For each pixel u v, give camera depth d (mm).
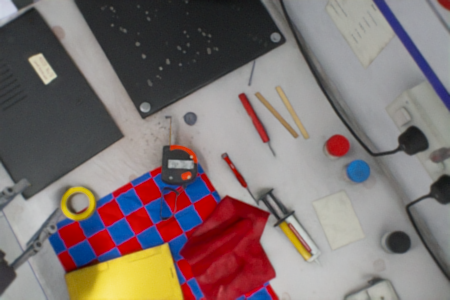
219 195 957
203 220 946
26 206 943
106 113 981
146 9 1012
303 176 969
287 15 978
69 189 952
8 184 950
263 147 978
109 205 947
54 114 977
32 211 942
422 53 657
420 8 614
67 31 1013
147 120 982
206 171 966
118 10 1010
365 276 936
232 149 975
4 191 803
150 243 935
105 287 912
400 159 915
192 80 985
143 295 911
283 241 944
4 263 720
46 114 977
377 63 815
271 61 1013
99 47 1008
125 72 985
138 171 962
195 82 985
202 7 1016
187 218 946
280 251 940
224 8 1017
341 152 939
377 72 830
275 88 1002
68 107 981
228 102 993
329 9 865
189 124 978
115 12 1009
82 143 968
